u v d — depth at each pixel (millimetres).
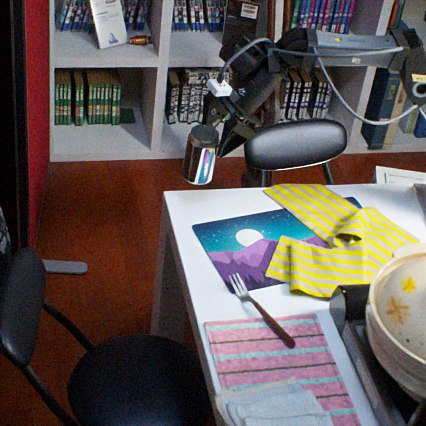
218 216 1890
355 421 1495
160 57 2977
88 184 3078
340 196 1987
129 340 1933
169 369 1874
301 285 1723
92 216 2946
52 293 2647
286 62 1775
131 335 1952
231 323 1642
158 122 3140
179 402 1812
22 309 1687
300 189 1993
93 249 2819
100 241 2853
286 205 1940
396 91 3233
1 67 2658
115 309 2624
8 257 2254
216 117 1834
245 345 1603
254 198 1953
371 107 3351
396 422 1444
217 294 1704
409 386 1419
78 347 2494
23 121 2329
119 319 2595
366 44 1713
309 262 1788
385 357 1432
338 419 1495
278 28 2997
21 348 1621
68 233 2866
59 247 2809
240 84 1768
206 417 1821
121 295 2673
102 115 3289
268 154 2210
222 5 3102
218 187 3146
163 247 1966
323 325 1670
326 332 1657
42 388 1698
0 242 2217
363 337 1595
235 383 1531
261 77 1744
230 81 3300
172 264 1990
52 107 3016
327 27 3225
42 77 2674
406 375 1407
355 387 1560
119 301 2652
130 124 3333
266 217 1901
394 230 1901
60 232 2866
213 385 1533
